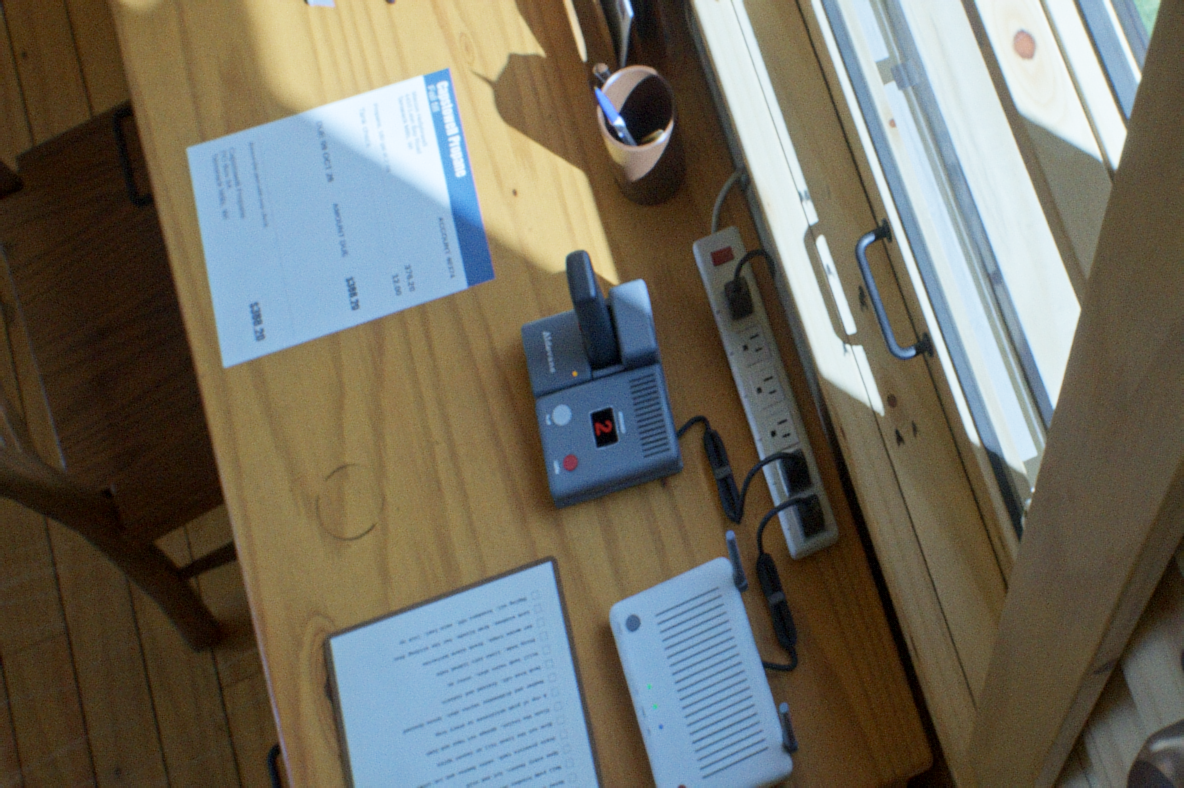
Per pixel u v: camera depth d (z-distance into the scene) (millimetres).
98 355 2071
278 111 1855
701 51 2192
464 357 1772
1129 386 648
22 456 1849
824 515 1688
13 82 2714
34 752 2413
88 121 2161
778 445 1708
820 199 1622
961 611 1506
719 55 1668
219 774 2401
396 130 1847
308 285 1796
